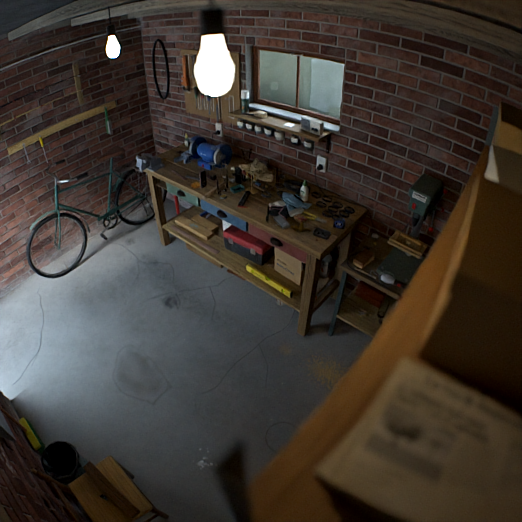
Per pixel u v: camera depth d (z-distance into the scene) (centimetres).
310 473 36.0
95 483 144.4
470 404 38.0
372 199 229.6
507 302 32.9
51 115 261.4
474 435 34.6
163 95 315.6
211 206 258.9
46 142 270.6
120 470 151.8
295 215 225.2
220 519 166.0
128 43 280.8
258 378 239.9
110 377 238.2
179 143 339.9
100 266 326.3
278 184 257.6
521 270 35.3
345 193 242.0
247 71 240.0
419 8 85.7
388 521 29.8
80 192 325.1
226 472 25.4
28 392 222.2
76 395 224.9
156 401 225.7
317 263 217.7
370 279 207.7
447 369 44.7
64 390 227.1
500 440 33.2
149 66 304.9
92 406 219.5
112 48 121.2
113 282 310.3
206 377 240.8
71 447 164.3
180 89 295.4
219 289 303.1
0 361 240.1
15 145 245.6
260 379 239.3
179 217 333.3
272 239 230.0
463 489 29.5
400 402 39.7
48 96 249.5
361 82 186.7
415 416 38.0
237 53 230.8
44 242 314.9
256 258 284.9
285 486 34.9
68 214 293.2
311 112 233.2
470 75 138.8
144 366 246.5
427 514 28.2
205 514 168.2
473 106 147.6
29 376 232.8
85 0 105.9
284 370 244.3
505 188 50.5
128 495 141.7
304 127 222.0
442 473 31.7
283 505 33.2
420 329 50.9
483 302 35.2
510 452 31.5
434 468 32.4
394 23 139.5
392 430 36.9
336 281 277.0
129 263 328.8
